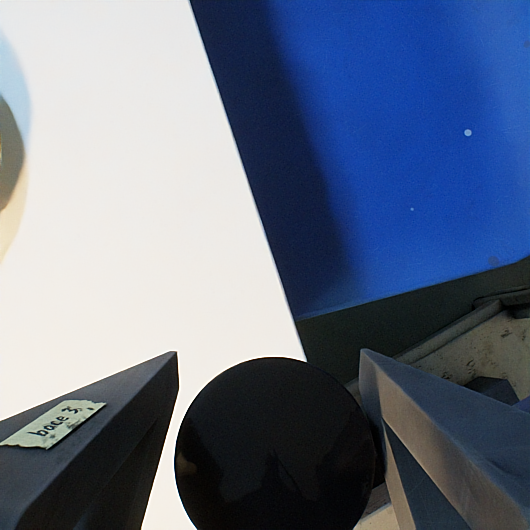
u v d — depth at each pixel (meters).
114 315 0.414
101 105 0.431
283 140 0.724
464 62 0.747
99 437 0.094
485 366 1.008
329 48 0.743
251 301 0.420
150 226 0.422
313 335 1.149
